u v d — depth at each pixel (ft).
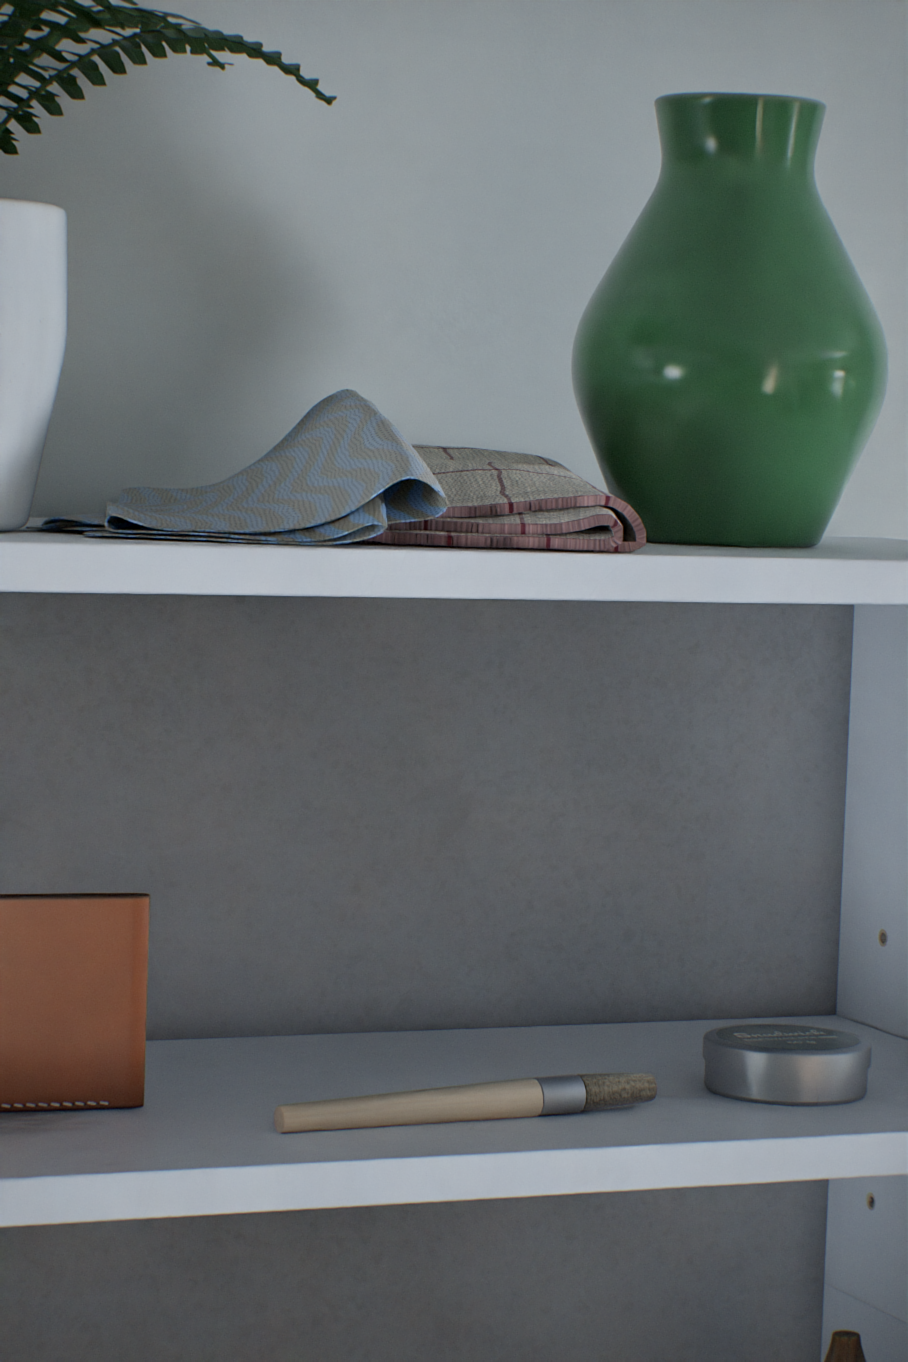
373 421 4.501
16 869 5.051
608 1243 5.475
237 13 5.154
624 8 5.395
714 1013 5.515
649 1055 5.160
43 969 4.560
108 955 4.587
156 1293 5.188
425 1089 4.604
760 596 4.478
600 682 5.390
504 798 5.343
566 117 5.372
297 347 5.233
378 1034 5.255
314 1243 5.281
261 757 5.184
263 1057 5.032
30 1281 5.111
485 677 5.314
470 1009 5.350
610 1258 5.479
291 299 5.223
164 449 5.165
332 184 5.233
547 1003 5.400
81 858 5.088
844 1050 4.829
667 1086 4.921
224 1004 5.193
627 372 4.784
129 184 5.111
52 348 4.362
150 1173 4.248
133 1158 4.318
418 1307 5.357
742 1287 5.575
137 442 5.148
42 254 4.319
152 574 4.159
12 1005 4.550
